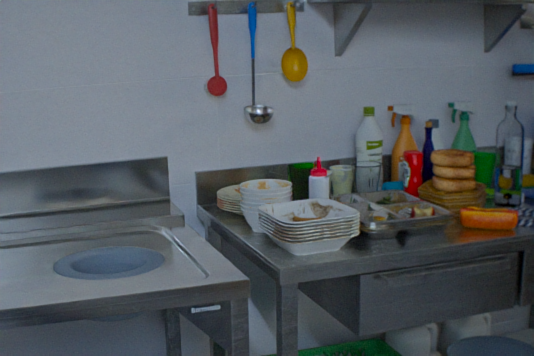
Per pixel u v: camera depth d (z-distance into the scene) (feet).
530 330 8.689
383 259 5.663
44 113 7.089
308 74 7.596
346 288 5.947
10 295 5.325
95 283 5.493
